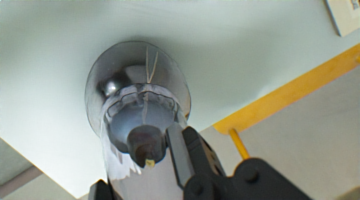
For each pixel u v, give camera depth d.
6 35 0.202
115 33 0.199
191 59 0.208
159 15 0.192
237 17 0.192
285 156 0.609
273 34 0.197
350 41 0.198
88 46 0.204
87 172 0.266
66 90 0.222
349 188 0.496
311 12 0.189
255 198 0.069
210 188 0.082
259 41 0.200
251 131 0.704
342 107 0.600
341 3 0.182
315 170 0.554
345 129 0.567
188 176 0.093
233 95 0.222
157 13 0.192
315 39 0.198
